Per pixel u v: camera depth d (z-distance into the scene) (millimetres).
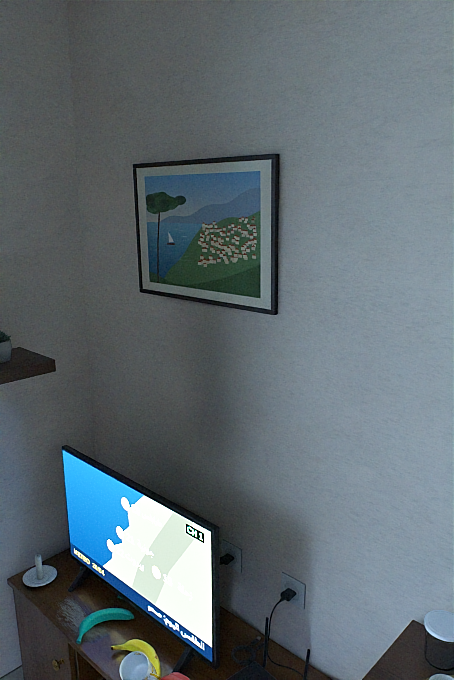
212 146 1507
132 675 1525
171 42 1541
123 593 1777
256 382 1554
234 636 1691
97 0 1723
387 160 1178
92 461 1776
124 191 1801
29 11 1746
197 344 1693
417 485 1268
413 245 1173
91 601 1839
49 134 1865
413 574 1317
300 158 1324
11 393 1923
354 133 1218
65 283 2005
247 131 1417
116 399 2051
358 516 1397
